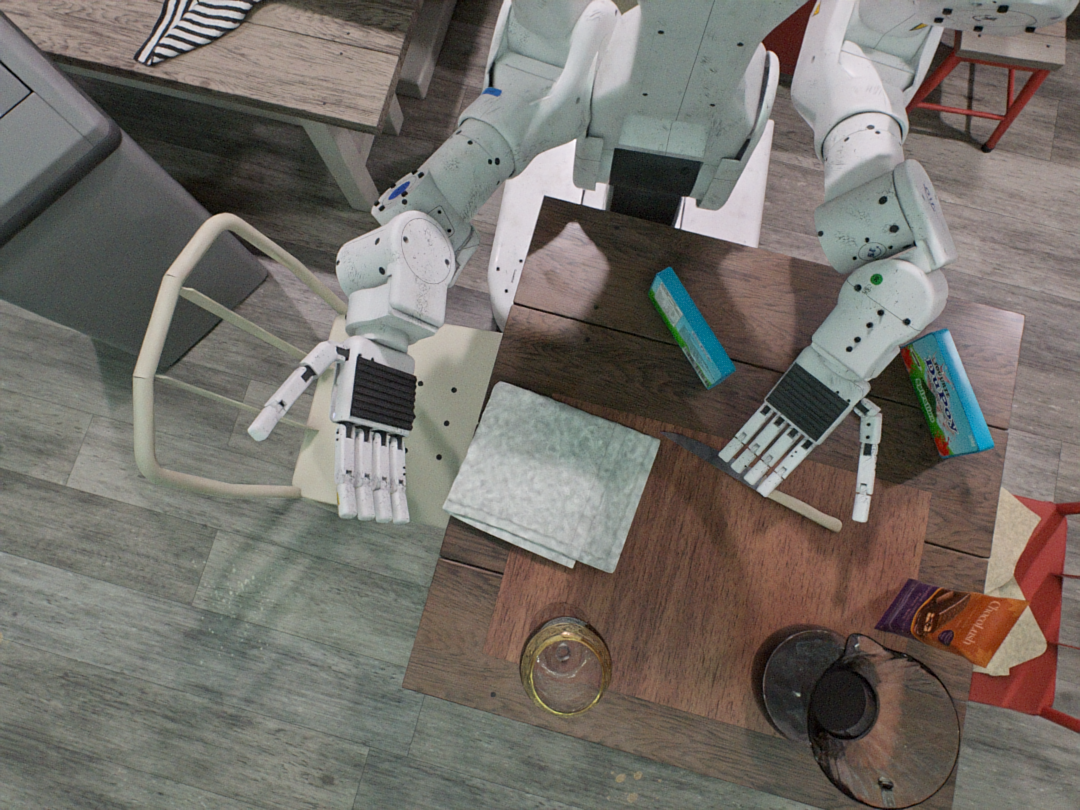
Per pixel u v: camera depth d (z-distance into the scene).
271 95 1.247
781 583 0.804
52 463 1.584
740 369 0.851
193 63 1.259
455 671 0.788
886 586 0.803
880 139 0.665
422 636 0.795
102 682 1.498
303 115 1.261
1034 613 1.082
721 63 0.638
